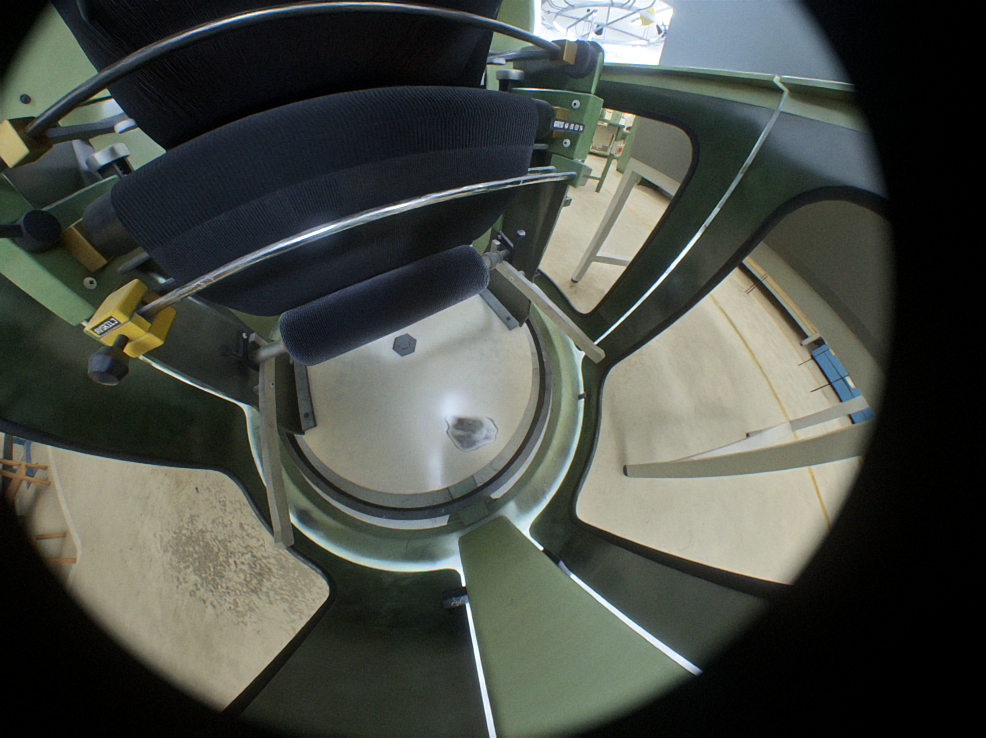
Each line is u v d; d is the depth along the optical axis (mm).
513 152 243
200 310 286
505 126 211
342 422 499
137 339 102
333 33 121
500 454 558
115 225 80
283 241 156
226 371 301
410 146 185
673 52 238
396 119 162
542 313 762
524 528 314
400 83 223
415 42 148
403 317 439
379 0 83
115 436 119
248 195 141
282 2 75
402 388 570
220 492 407
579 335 405
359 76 188
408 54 166
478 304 774
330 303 399
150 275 187
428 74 217
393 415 516
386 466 423
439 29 129
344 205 197
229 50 92
